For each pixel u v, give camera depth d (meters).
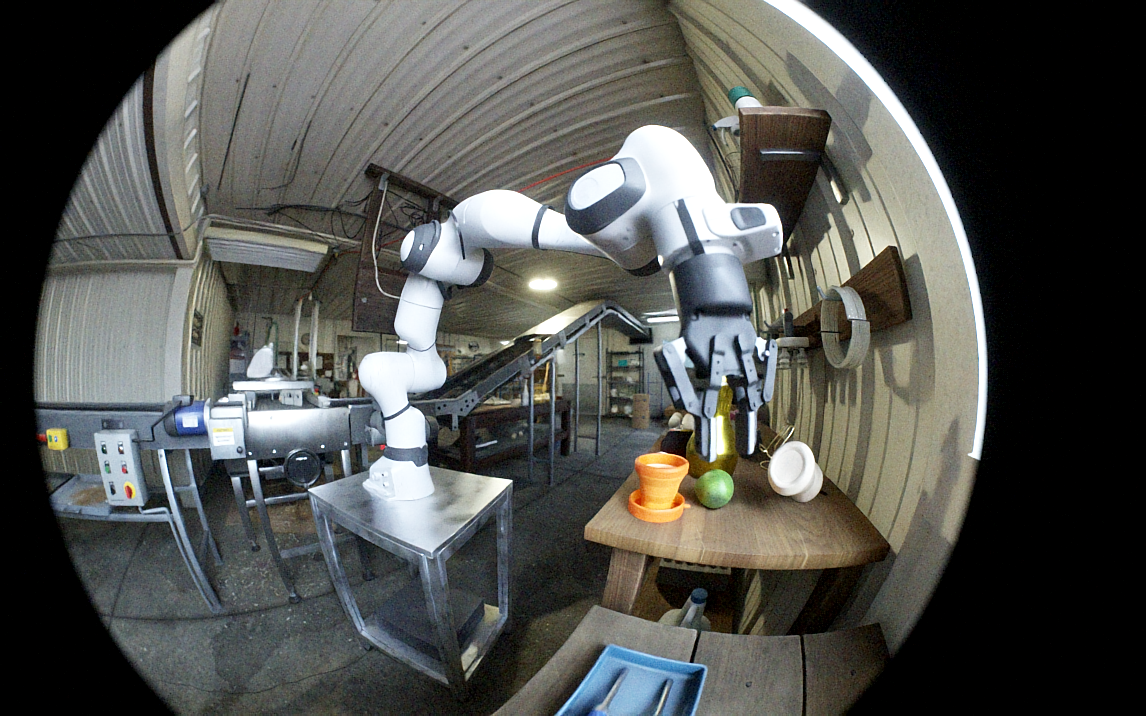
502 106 0.905
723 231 0.153
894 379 0.098
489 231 0.405
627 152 0.212
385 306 1.412
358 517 0.508
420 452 0.671
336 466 2.668
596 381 7.223
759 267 0.668
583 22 0.374
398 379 0.632
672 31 0.293
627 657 0.140
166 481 0.392
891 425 0.099
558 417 3.808
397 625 0.587
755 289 0.719
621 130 0.993
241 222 1.262
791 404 0.524
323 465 1.393
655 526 0.287
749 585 0.513
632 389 6.268
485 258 0.567
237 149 0.630
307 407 1.347
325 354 5.425
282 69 0.326
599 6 0.276
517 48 0.546
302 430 0.880
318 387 3.723
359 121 0.853
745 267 0.706
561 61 0.604
